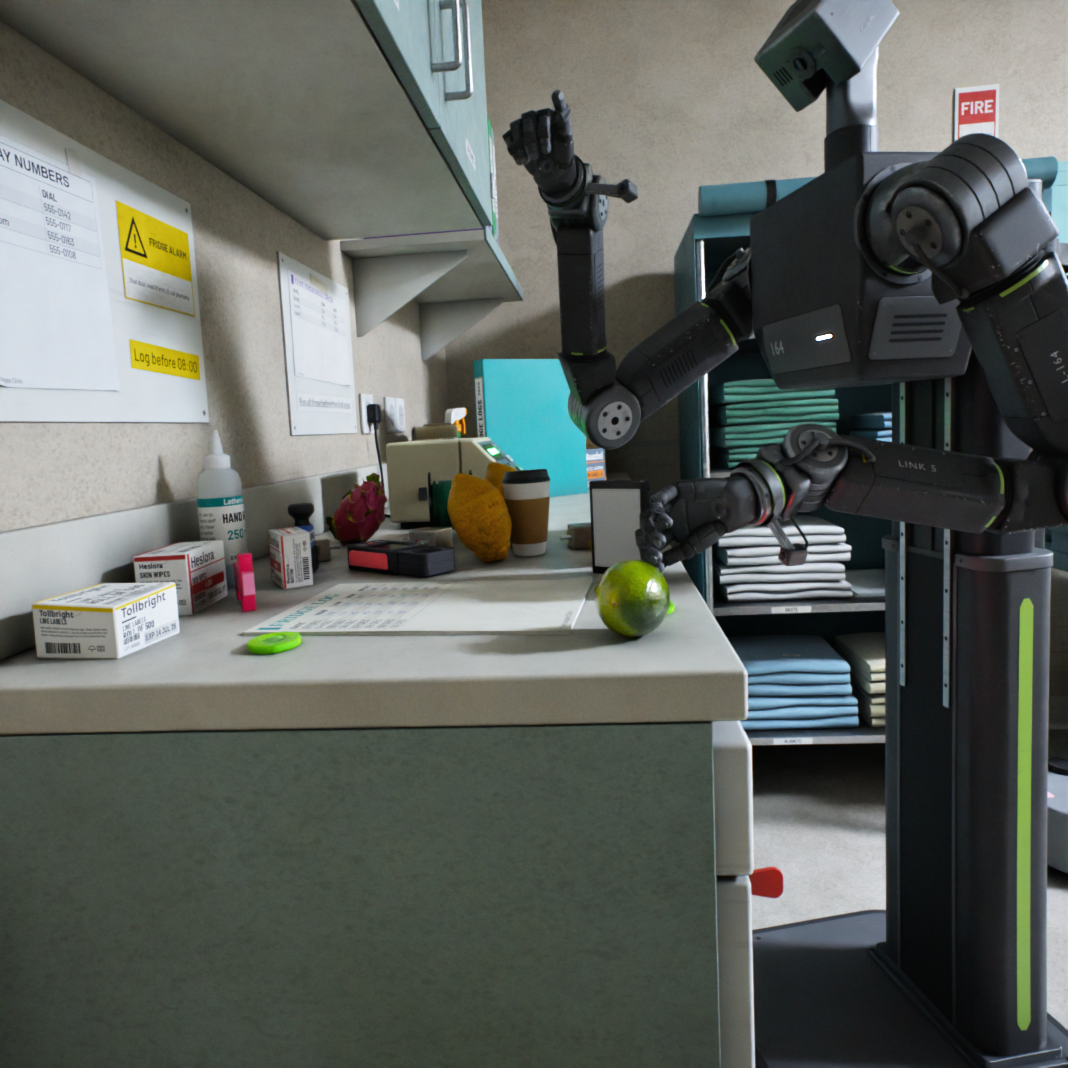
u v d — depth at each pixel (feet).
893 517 2.667
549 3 8.405
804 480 2.546
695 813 1.748
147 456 2.930
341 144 3.365
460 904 1.821
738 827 1.793
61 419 2.448
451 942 1.833
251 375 3.847
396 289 5.526
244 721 1.821
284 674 1.853
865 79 3.108
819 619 8.649
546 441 6.110
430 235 5.220
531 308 8.758
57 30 2.354
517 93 8.531
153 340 2.976
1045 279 2.434
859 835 6.697
